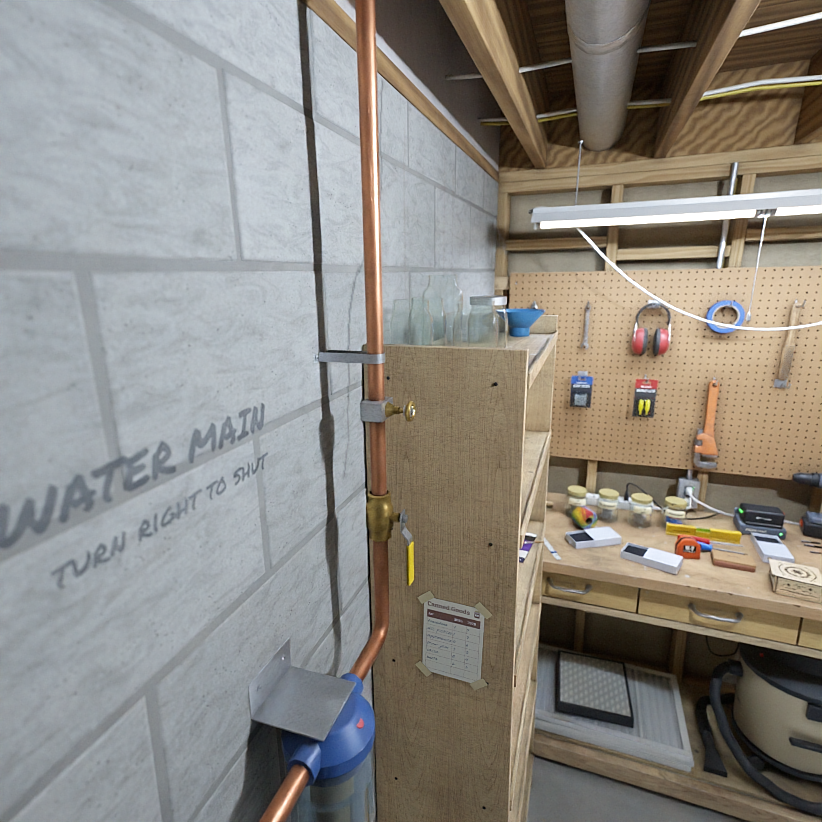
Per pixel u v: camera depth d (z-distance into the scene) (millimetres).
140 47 467
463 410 912
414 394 935
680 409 2033
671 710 2084
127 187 462
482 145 1771
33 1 384
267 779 761
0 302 373
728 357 1938
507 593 972
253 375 649
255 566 687
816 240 1889
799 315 1839
